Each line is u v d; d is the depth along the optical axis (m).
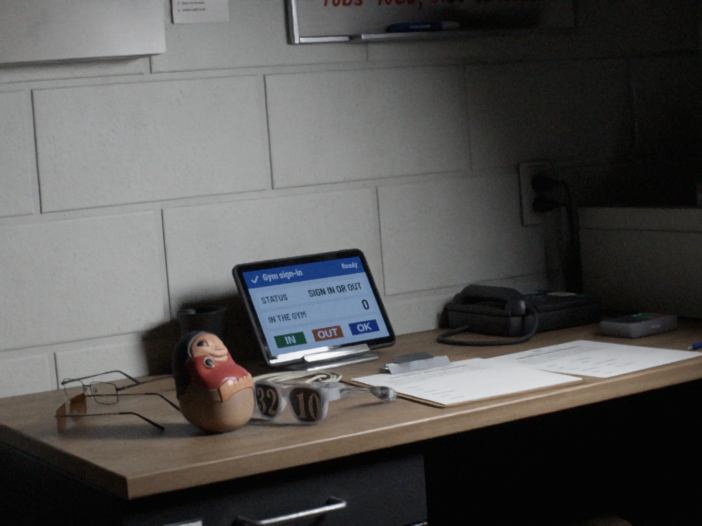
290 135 2.515
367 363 2.349
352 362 2.345
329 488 1.843
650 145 2.938
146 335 2.395
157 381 2.319
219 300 2.457
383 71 2.607
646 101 2.929
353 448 1.829
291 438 1.823
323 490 1.838
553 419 2.819
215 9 2.427
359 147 2.586
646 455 2.949
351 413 1.953
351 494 1.860
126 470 1.705
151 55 2.309
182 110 2.410
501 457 2.757
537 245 2.797
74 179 2.318
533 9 2.753
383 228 2.618
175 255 2.413
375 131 2.602
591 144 2.858
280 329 2.323
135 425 1.973
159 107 2.389
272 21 2.489
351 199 2.581
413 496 1.908
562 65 2.814
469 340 2.505
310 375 2.275
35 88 2.282
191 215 2.425
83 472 1.782
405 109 2.633
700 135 3.010
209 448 1.797
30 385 2.290
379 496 1.881
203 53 2.425
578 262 2.850
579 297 2.589
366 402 2.022
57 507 1.881
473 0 2.681
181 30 2.403
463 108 2.703
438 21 2.643
